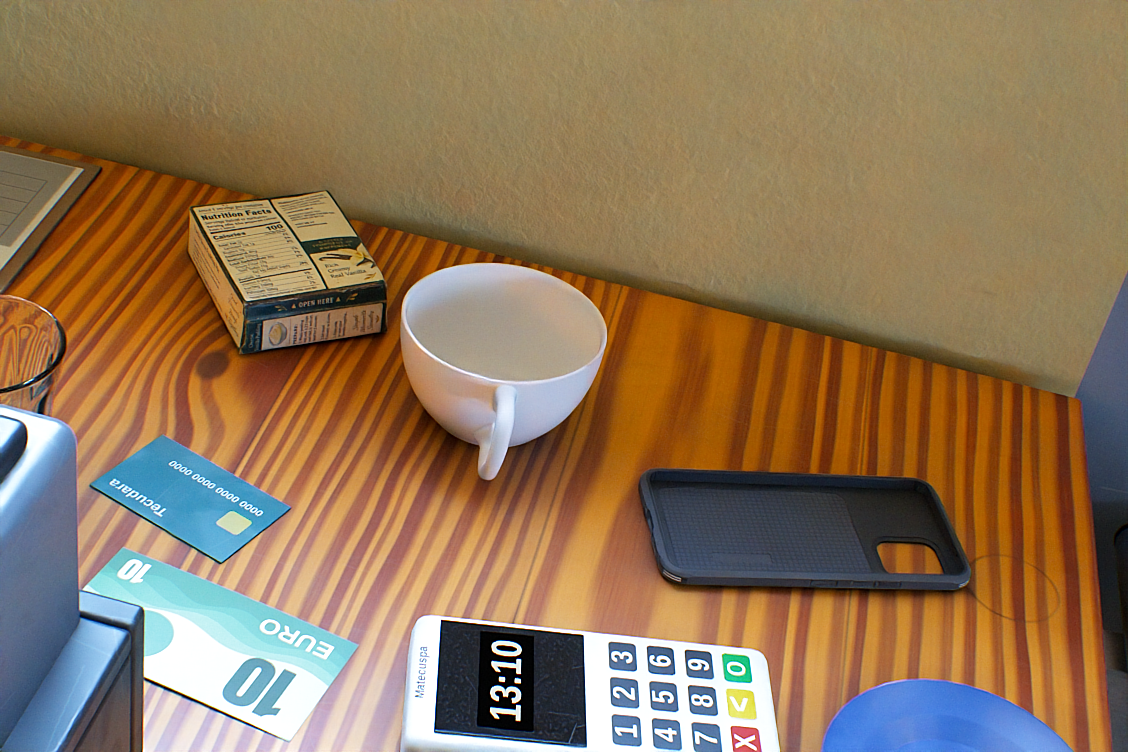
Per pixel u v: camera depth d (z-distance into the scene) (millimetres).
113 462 857
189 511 836
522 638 755
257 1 1028
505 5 997
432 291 928
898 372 1036
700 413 970
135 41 1060
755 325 1052
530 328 954
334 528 844
